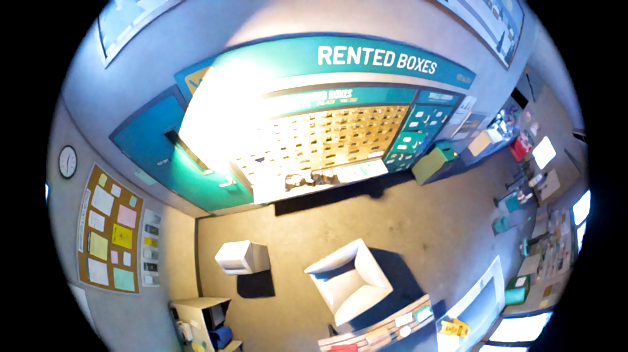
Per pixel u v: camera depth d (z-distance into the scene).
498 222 1.778
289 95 0.897
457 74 0.871
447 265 1.731
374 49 0.698
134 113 0.479
